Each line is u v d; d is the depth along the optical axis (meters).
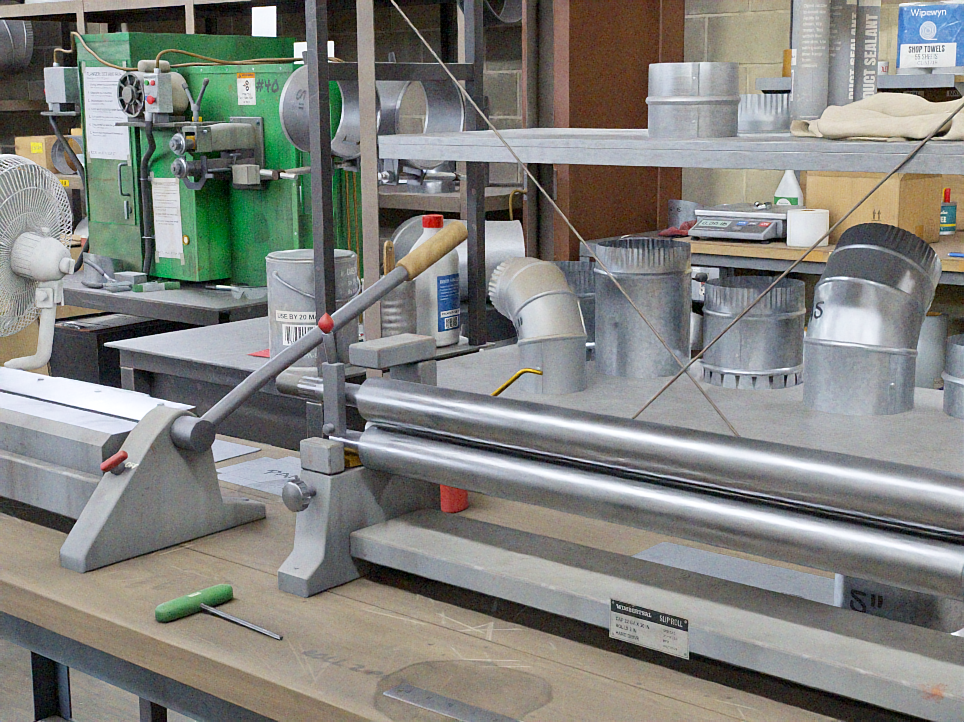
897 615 1.373
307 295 2.428
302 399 2.441
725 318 2.167
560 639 1.459
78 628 1.572
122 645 1.521
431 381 1.702
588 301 2.390
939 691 1.184
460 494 1.901
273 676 1.376
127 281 4.626
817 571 1.656
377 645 1.449
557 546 1.563
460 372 2.325
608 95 5.123
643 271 2.235
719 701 1.309
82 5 6.292
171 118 4.624
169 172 4.591
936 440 1.845
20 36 7.520
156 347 2.705
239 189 4.589
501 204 5.142
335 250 2.553
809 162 1.752
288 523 1.862
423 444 1.544
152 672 1.531
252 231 4.578
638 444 1.350
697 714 1.282
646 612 1.364
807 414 1.999
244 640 1.467
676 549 1.737
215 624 1.512
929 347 4.583
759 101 2.109
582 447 1.393
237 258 4.645
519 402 1.463
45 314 3.887
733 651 1.307
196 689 1.484
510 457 1.473
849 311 1.987
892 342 1.976
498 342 4.418
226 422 2.648
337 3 6.318
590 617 1.410
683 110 1.947
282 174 2.361
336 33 6.438
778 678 1.358
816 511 1.265
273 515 1.899
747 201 5.206
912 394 2.019
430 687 1.346
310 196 4.396
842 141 1.760
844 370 1.986
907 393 2.005
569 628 1.488
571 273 2.376
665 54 5.325
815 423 1.945
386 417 1.567
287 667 1.397
